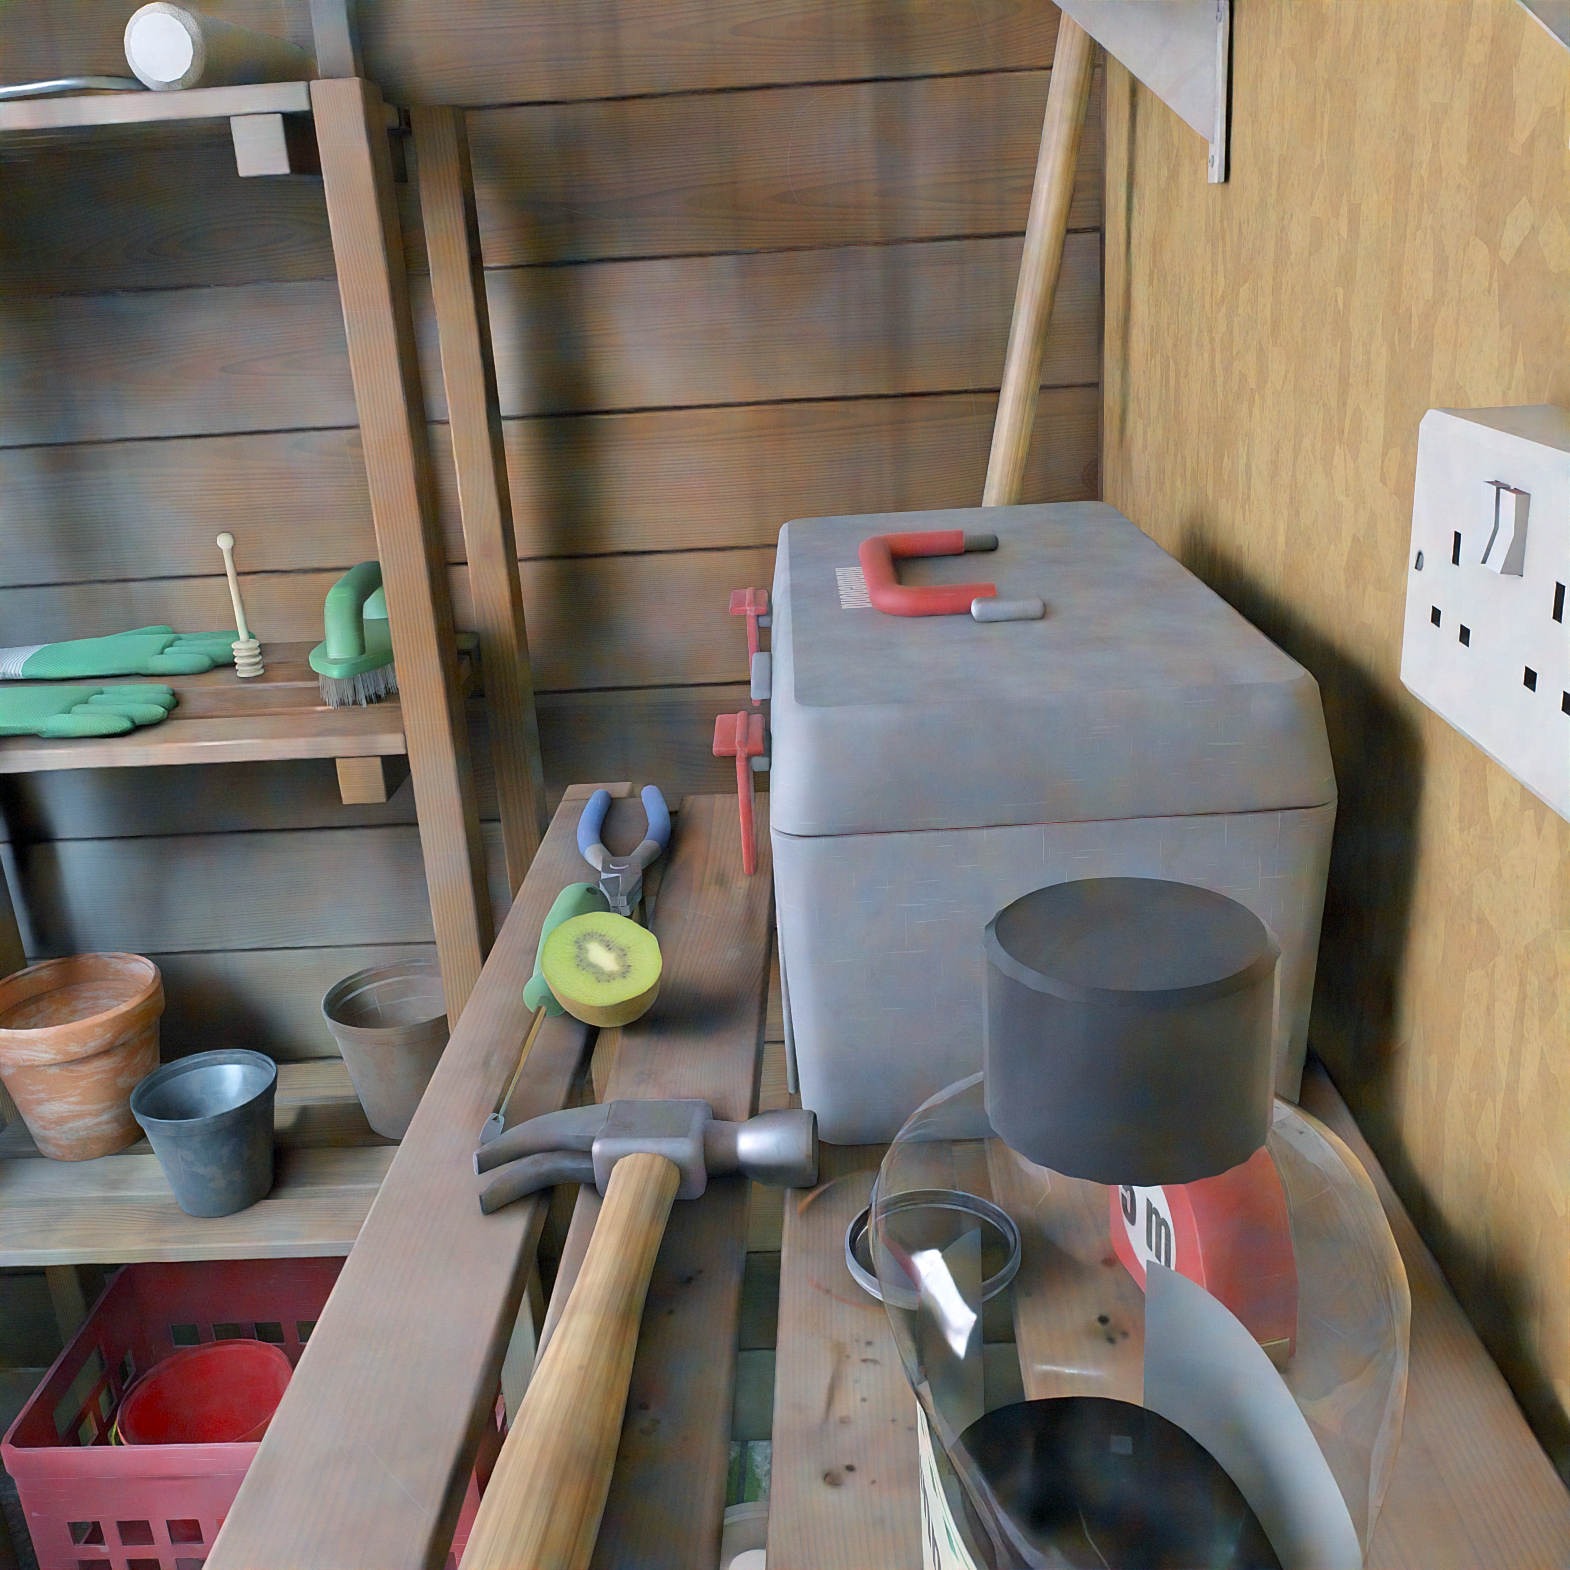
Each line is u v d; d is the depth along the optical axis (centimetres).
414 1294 55.3
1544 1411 49.8
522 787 131.2
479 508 123.3
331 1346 53.0
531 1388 47.5
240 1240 120.3
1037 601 66.7
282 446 131.3
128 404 130.5
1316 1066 66.0
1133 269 110.0
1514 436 40.5
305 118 96.8
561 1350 48.6
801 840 57.3
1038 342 109.2
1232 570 85.5
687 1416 48.8
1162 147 98.6
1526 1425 46.4
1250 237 78.7
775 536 132.5
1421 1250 54.3
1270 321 75.7
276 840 143.5
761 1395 163.1
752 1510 118.0
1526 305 47.5
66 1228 123.2
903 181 122.6
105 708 110.2
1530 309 47.2
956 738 56.5
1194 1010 20.0
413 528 100.7
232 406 130.3
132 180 124.5
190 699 116.7
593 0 119.0
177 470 132.2
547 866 92.1
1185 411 95.4
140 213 125.3
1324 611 69.2
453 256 117.0
